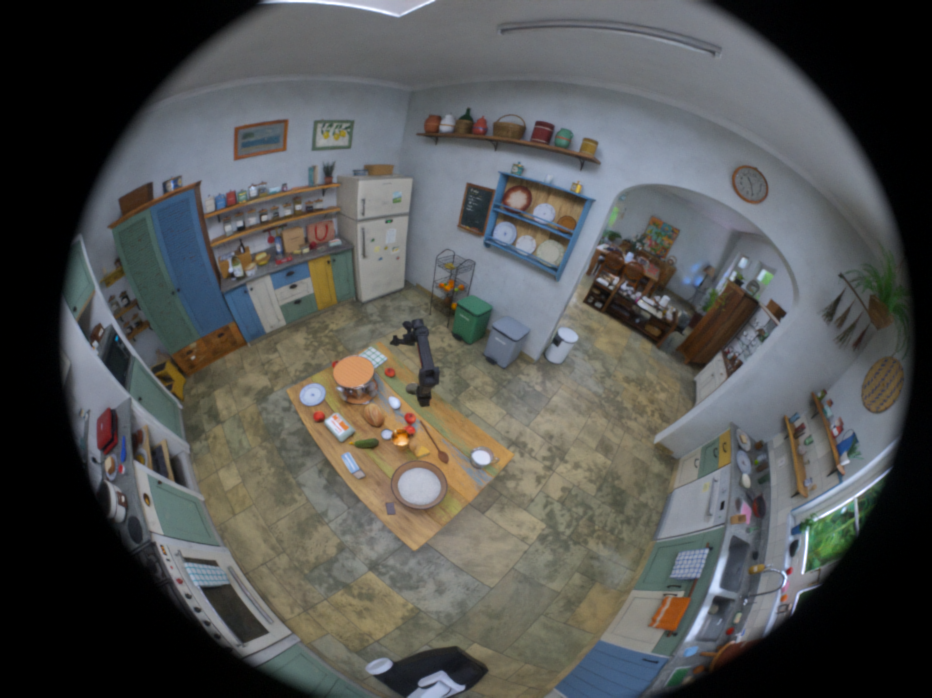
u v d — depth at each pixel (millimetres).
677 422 2093
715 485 1217
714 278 5564
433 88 1781
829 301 628
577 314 4054
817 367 814
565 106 1314
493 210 2169
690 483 1567
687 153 1013
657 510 1633
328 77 1119
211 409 1393
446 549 1261
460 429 1304
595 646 530
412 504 874
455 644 623
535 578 1144
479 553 1275
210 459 1070
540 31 531
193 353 1456
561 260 2072
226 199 1307
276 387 1869
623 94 996
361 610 708
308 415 1118
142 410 546
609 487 1831
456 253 2873
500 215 2255
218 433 1277
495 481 1768
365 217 2315
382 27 471
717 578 471
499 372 2707
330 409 1190
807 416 881
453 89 1688
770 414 1243
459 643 634
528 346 2852
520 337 2471
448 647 573
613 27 305
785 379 1087
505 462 1199
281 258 1986
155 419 677
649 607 648
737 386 1455
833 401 616
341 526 1191
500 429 2165
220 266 1493
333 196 2355
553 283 2285
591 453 2106
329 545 1043
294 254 2163
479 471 1134
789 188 586
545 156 1689
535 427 2248
